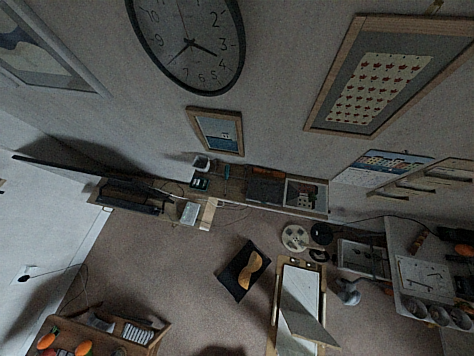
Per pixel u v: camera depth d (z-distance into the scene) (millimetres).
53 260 1447
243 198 840
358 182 804
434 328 1349
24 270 1264
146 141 910
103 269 1659
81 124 890
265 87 441
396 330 1355
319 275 1539
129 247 1735
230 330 1409
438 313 838
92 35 412
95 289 1588
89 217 1689
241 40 318
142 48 415
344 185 882
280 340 1349
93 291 1582
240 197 843
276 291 1481
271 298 1488
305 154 692
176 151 946
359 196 974
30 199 1229
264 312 1449
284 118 530
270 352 1333
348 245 1629
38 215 1291
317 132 534
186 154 955
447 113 400
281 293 1482
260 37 338
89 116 791
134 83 531
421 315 821
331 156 665
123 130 848
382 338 1339
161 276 1607
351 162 674
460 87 343
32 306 1361
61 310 1530
